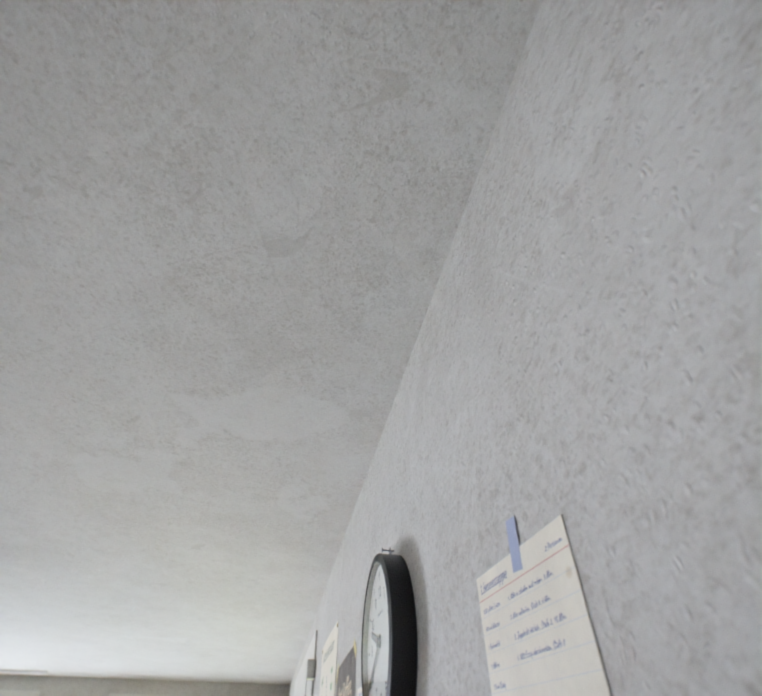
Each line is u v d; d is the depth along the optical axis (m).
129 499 1.170
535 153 0.384
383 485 0.850
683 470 0.196
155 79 0.462
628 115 0.266
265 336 0.731
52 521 1.277
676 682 0.187
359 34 0.433
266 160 0.522
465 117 0.487
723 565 0.173
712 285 0.194
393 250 0.610
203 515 1.239
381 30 0.430
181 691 3.400
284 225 0.583
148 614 2.014
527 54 0.430
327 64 0.451
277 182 0.541
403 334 0.726
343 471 1.053
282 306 0.684
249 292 0.665
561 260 0.319
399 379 0.808
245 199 0.557
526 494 0.325
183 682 3.438
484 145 0.508
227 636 2.319
